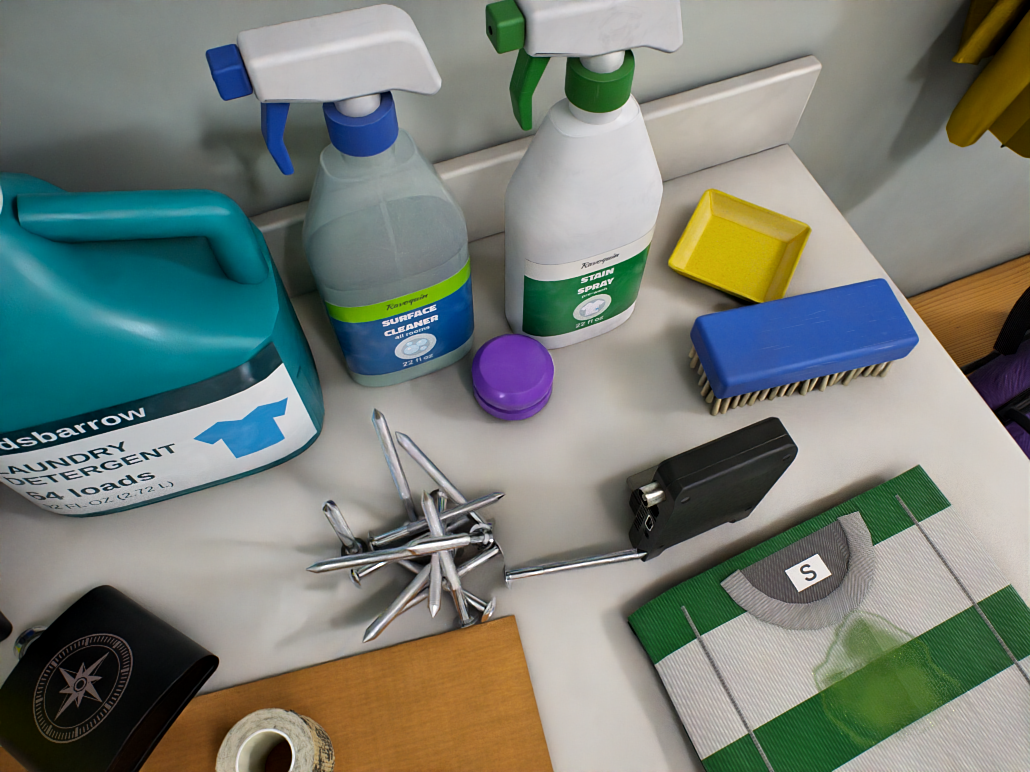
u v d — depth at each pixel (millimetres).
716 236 614
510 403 515
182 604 481
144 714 403
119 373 386
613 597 487
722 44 563
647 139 437
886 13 604
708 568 496
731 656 452
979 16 636
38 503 481
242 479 520
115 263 391
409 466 526
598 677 465
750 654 453
